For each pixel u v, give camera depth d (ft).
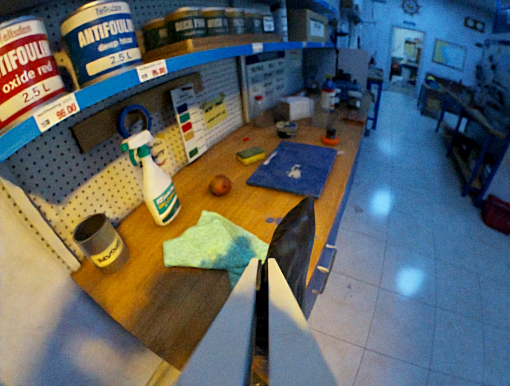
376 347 3.732
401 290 4.440
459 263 4.615
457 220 5.622
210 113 2.965
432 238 5.287
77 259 1.888
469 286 4.132
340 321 4.208
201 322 1.434
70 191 1.646
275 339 0.180
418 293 4.314
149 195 1.844
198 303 1.532
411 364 3.359
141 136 1.583
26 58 0.548
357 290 4.613
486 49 5.319
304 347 0.167
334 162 2.615
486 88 5.763
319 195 2.104
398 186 6.952
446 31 10.473
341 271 4.988
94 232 1.766
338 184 2.299
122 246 1.796
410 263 4.869
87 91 0.833
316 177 2.300
